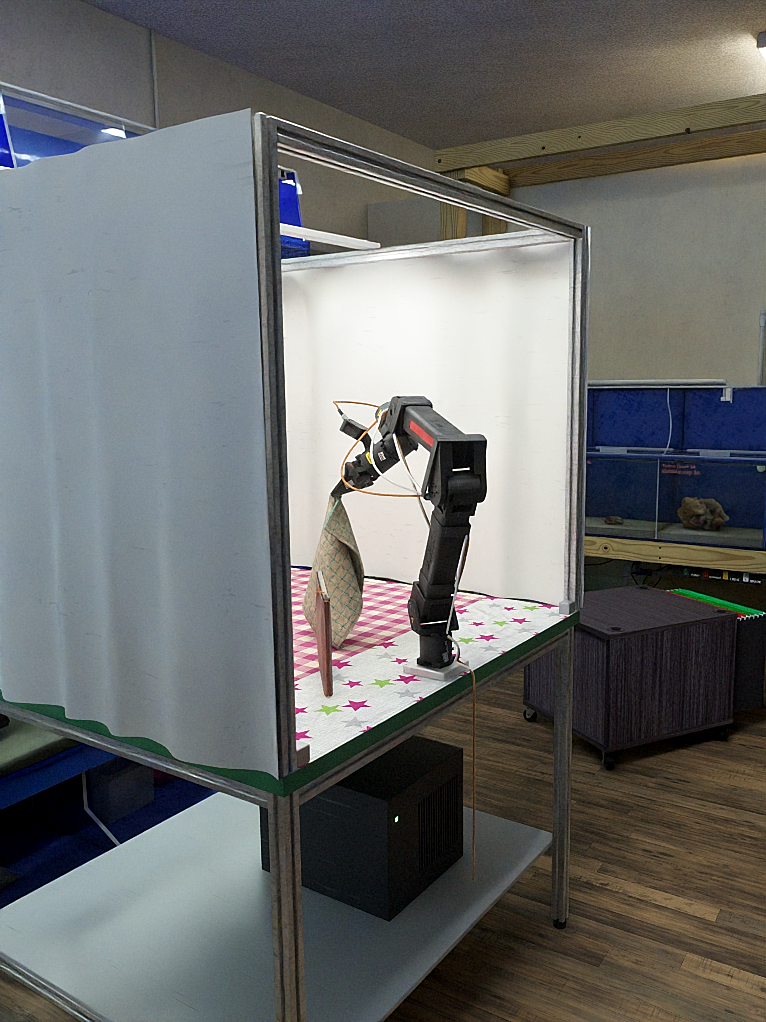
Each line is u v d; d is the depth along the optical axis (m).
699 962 2.020
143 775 2.868
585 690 3.100
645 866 2.418
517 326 2.059
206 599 1.202
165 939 1.767
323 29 3.551
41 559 1.444
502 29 3.575
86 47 3.290
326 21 3.472
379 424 1.737
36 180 1.292
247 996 1.601
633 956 2.044
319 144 1.175
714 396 3.897
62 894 1.928
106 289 1.235
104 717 1.396
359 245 2.158
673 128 3.420
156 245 1.173
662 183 4.030
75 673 1.407
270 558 1.171
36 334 1.366
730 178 3.873
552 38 3.678
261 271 1.105
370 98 4.431
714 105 3.330
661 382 3.954
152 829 2.203
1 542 1.467
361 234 4.863
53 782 2.347
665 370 4.137
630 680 2.993
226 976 1.655
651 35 3.660
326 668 1.492
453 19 3.469
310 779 1.253
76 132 3.280
